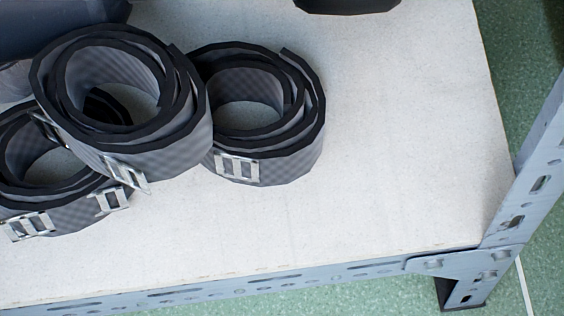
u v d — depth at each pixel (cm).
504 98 95.9
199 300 72.6
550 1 100.3
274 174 67.2
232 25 74.8
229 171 67.5
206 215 68.6
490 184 69.0
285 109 66.1
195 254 67.5
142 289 67.5
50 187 63.1
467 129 70.8
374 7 67.9
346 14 69.0
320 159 70.1
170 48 60.1
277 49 73.8
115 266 67.3
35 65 59.5
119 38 60.2
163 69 60.3
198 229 68.2
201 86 59.3
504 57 97.8
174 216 68.6
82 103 64.4
